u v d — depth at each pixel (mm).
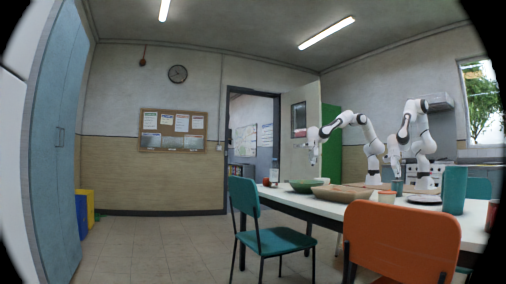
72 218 1351
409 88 2711
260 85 4086
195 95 3615
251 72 4022
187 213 3513
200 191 3612
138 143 3225
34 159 797
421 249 371
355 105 3774
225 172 3782
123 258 1728
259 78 4082
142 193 3243
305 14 2563
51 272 791
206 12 2604
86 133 2903
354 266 765
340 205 1005
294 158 3747
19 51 397
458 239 281
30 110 751
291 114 3859
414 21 2103
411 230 405
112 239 2120
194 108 3606
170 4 2350
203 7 2484
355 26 2645
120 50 3106
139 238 2305
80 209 1912
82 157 2867
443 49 2049
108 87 3047
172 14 2587
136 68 3227
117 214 3061
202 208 3614
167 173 3412
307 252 2033
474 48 1558
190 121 3564
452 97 2034
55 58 912
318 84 3254
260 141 5397
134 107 3223
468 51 1663
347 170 3924
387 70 3070
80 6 1806
